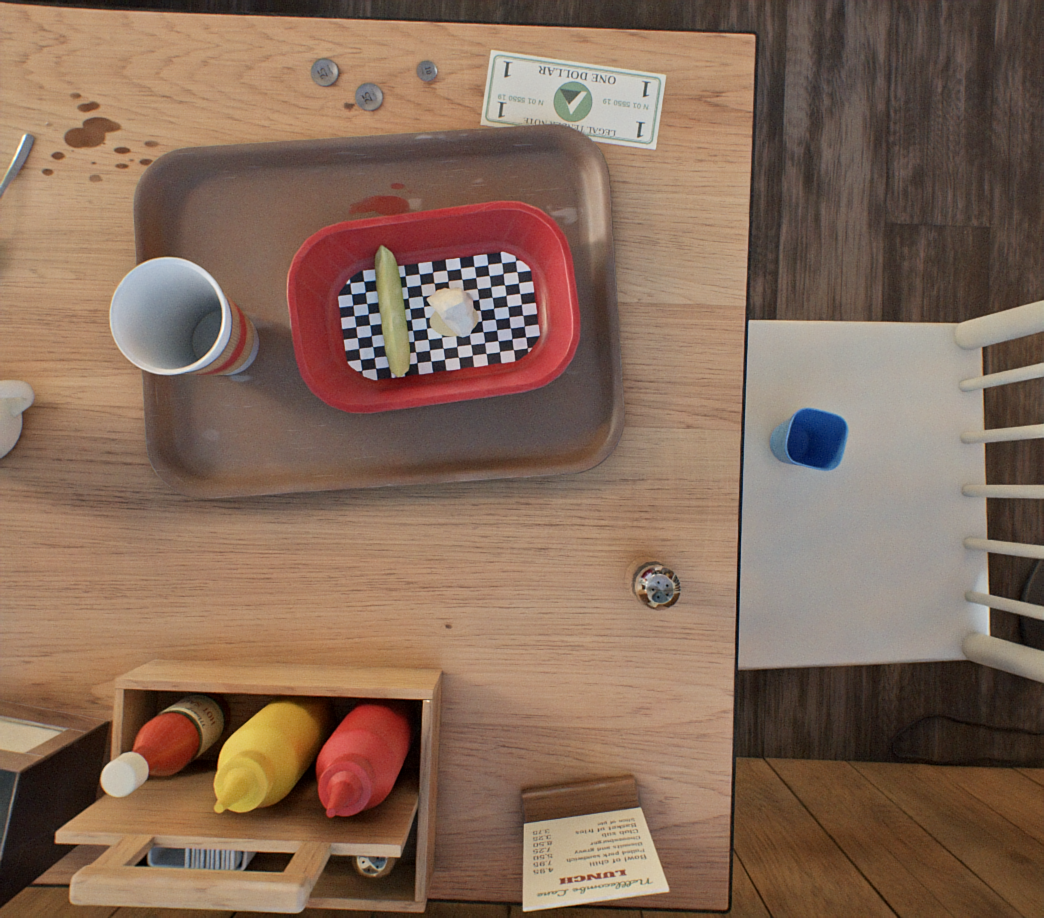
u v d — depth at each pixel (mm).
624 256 783
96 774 758
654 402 780
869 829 1209
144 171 764
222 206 781
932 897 1012
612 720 772
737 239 784
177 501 777
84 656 773
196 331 772
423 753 697
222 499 777
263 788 598
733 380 781
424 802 696
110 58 788
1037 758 1516
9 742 691
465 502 777
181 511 777
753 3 1551
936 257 1539
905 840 1175
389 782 632
